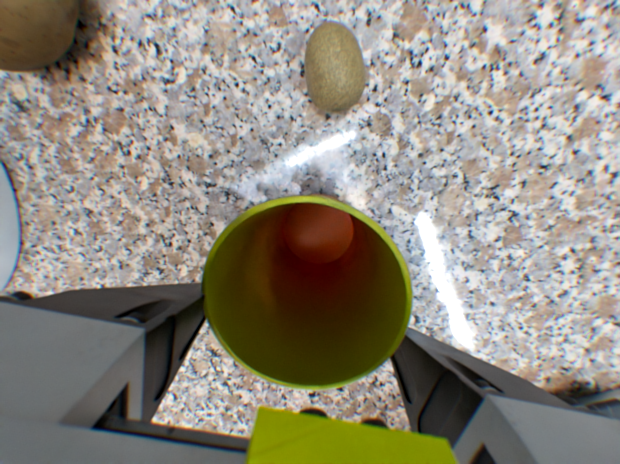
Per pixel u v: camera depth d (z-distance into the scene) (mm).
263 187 210
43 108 211
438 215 203
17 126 217
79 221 232
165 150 210
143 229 228
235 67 191
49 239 239
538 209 195
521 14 168
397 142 193
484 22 171
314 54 146
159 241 230
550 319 215
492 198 196
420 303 221
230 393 263
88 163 219
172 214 223
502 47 173
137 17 189
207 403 269
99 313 60
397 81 184
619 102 175
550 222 197
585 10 165
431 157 193
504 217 199
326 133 196
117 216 228
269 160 205
